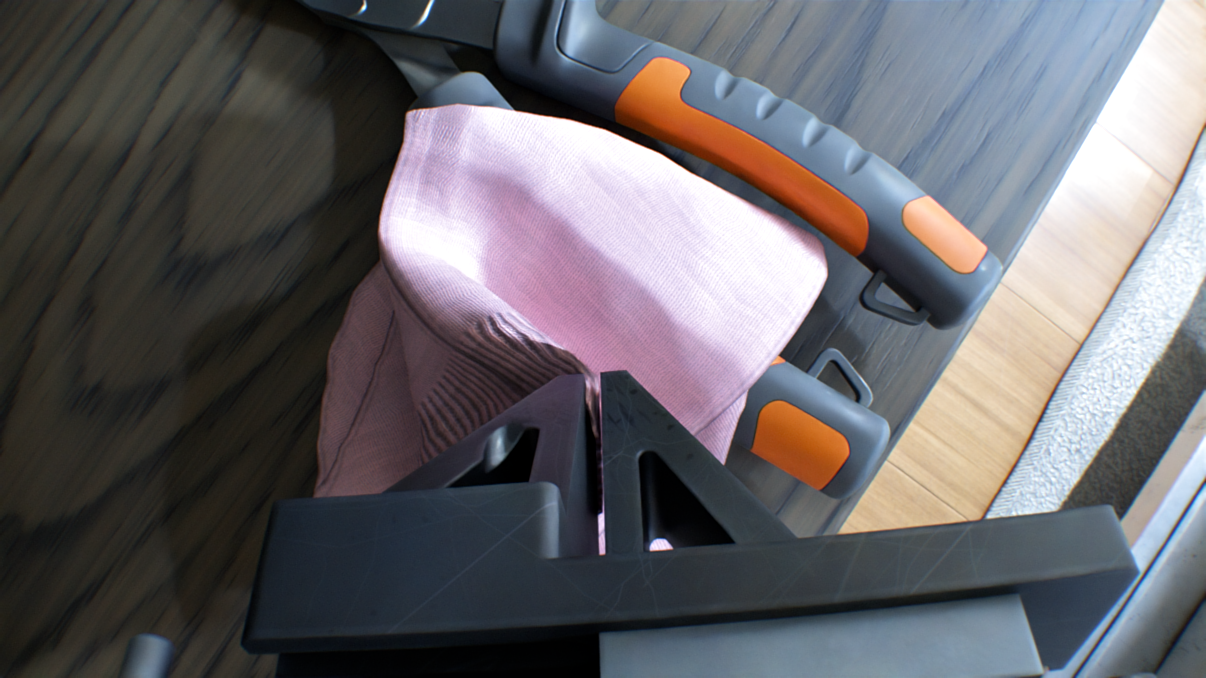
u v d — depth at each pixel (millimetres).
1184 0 794
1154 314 749
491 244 174
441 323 155
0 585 186
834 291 202
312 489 192
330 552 87
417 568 85
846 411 171
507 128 166
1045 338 752
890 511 730
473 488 91
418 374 170
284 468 192
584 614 80
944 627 77
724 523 113
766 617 79
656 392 171
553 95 194
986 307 751
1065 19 213
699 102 180
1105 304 758
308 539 88
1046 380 748
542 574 83
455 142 164
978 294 173
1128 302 748
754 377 167
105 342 193
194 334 194
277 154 199
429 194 168
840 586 79
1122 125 776
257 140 199
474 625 80
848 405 172
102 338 193
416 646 83
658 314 168
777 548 82
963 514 733
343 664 89
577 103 192
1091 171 769
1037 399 746
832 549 81
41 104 197
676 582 81
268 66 201
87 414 191
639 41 185
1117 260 762
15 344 192
